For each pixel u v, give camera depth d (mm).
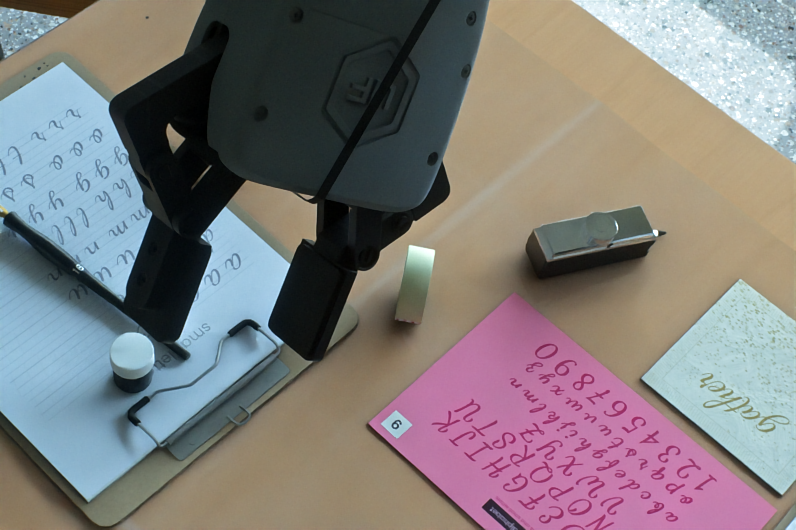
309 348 575
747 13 2384
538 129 1207
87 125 1151
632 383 1083
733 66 2315
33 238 1074
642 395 1078
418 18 522
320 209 583
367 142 532
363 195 541
